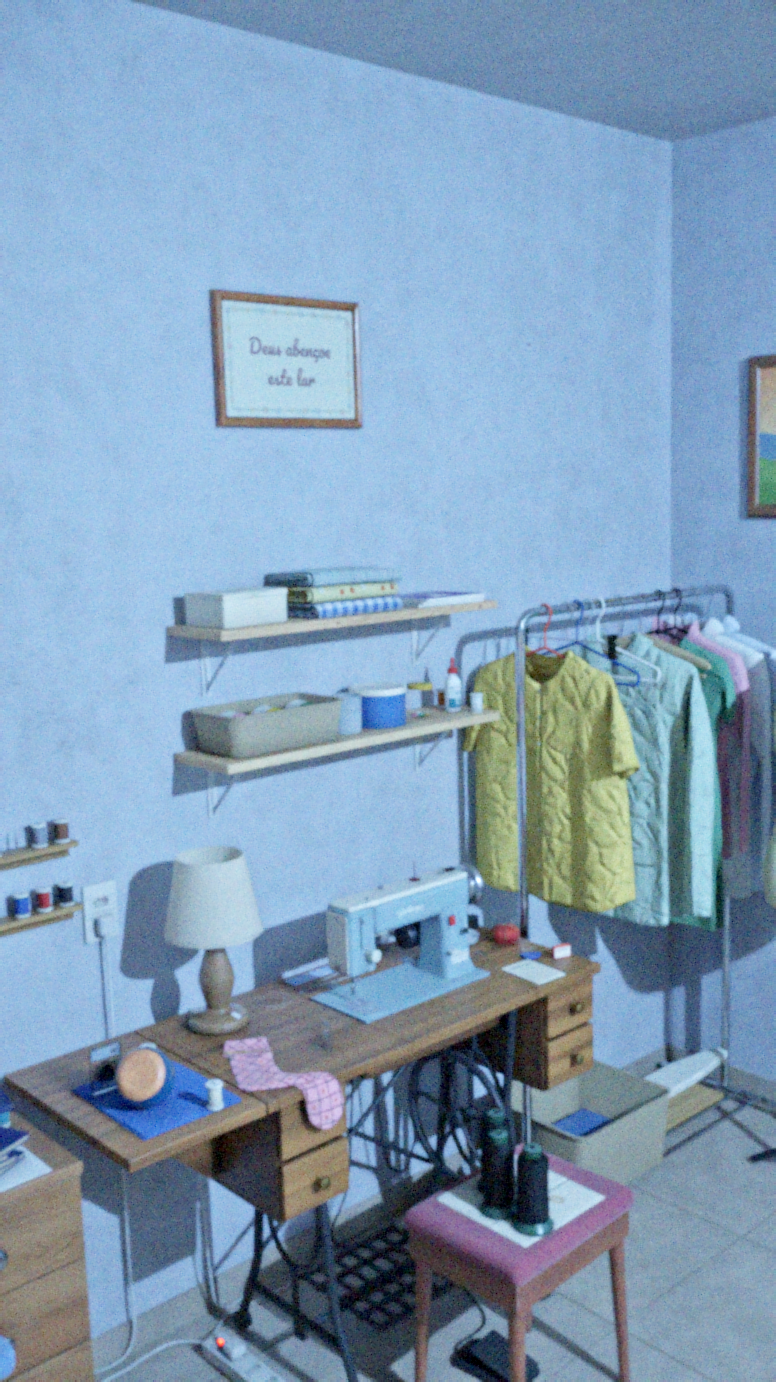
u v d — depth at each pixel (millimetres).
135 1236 2799
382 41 2780
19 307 2419
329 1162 2446
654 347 3719
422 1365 2575
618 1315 2627
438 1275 3054
